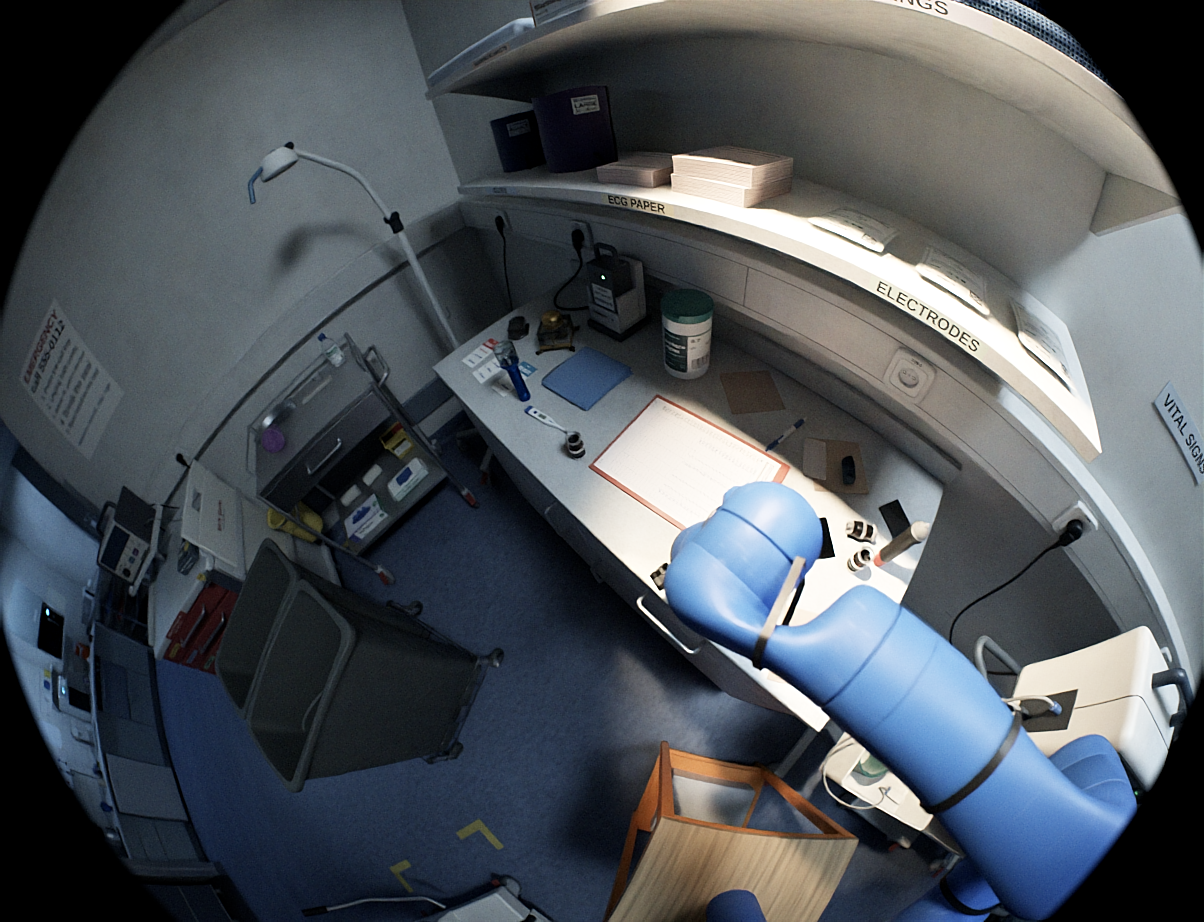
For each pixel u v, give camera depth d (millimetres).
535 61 388
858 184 353
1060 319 195
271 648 558
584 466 687
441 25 466
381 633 762
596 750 1086
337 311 1152
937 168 235
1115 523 160
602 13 175
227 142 364
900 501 546
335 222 920
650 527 603
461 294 1556
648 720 1130
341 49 411
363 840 799
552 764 1066
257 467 930
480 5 370
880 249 251
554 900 698
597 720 1152
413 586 1538
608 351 858
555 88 556
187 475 853
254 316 867
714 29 231
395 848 802
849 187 369
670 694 1174
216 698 1139
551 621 1389
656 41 327
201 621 630
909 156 256
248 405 1016
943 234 298
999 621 527
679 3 141
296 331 1013
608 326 874
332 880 587
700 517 595
